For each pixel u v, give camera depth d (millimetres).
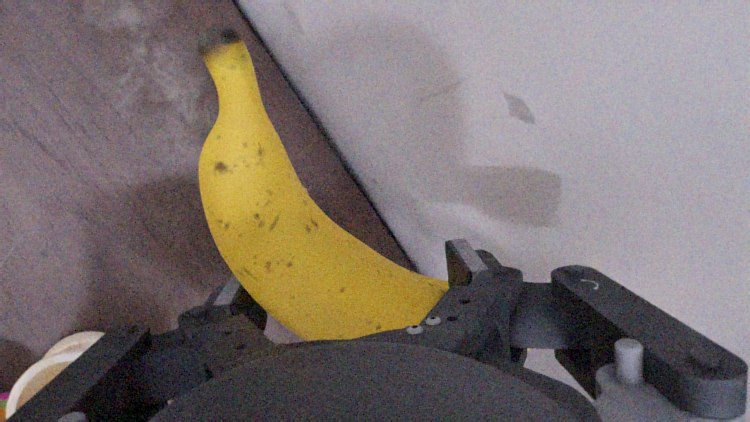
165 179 297
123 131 290
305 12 255
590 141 157
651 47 123
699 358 90
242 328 118
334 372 54
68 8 280
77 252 281
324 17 243
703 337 99
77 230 281
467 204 245
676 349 97
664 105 130
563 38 142
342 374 53
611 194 164
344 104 286
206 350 110
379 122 265
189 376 139
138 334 135
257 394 52
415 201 291
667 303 175
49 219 277
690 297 165
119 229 289
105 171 286
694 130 128
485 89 182
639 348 99
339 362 56
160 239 296
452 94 199
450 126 214
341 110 295
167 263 297
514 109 175
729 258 143
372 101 257
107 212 287
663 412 92
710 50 113
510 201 213
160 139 296
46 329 276
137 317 292
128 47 291
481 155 209
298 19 266
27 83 274
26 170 273
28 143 274
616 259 182
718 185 132
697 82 120
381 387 51
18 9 272
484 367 60
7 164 270
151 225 294
